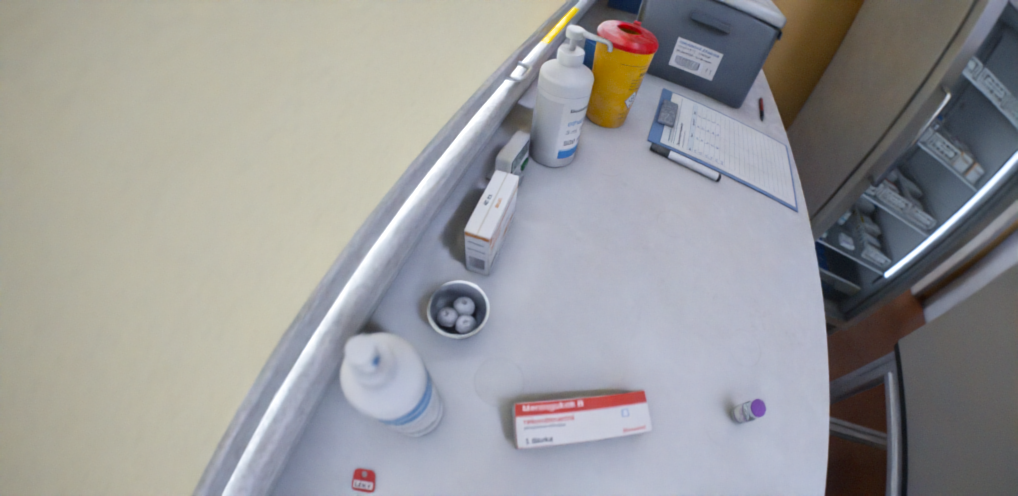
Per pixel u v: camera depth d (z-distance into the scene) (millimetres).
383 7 209
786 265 469
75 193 75
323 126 208
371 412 200
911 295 1530
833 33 933
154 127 102
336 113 214
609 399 326
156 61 91
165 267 127
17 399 53
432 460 303
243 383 200
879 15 675
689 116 659
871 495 898
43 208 63
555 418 314
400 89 274
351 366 192
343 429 309
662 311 412
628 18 976
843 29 899
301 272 236
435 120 354
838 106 914
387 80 252
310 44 168
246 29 125
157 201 114
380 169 293
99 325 94
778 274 458
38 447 59
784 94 1222
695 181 551
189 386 153
